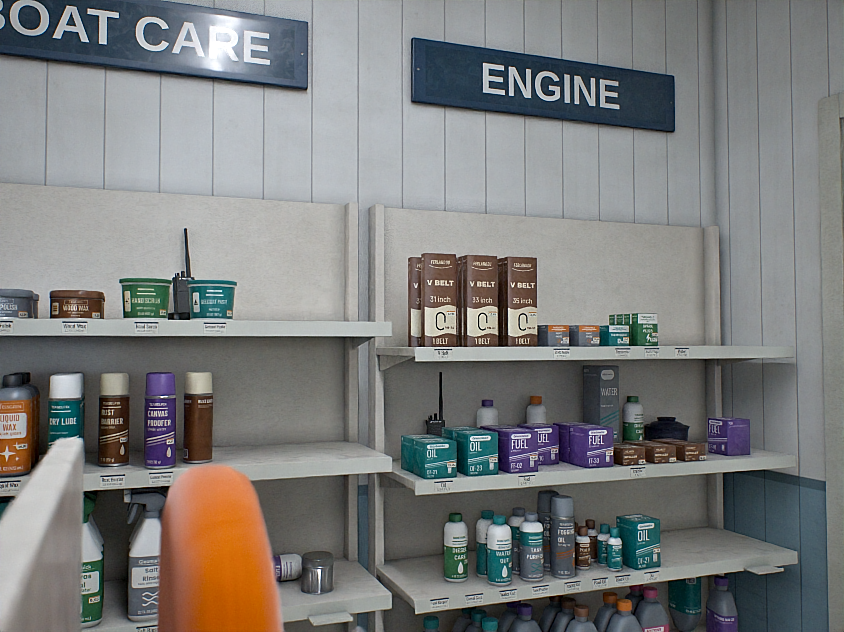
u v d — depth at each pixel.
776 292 2.435
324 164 2.203
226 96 2.113
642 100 2.574
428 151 2.318
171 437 1.697
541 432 2.111
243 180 2.121
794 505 2.360
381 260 2.177
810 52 2.325
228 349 2.067
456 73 2.337
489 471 1.953
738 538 2.435
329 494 2.150
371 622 2.165
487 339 1.964
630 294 2.525
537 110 2.432
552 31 2.484
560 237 2.440
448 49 2.330
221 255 2.069
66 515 0.409
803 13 2.351
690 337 2.604
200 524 0.381
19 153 1.928
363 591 1.857
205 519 0.383
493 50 2.384
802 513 2.332
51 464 0.452
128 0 2.013
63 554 0.391
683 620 2.413
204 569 0.362
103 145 1.998
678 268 2.597
